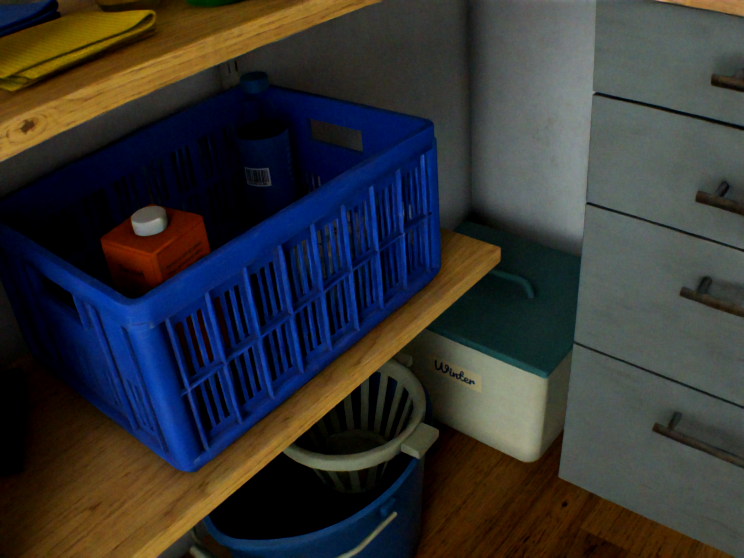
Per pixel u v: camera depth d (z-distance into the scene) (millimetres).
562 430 1357
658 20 721
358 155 894
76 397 776
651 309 901
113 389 696
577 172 1398
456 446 1348
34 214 771
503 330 1226
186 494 658
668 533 1141
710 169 764
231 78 972
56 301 685
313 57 1100
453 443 1355
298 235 692
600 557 1120
